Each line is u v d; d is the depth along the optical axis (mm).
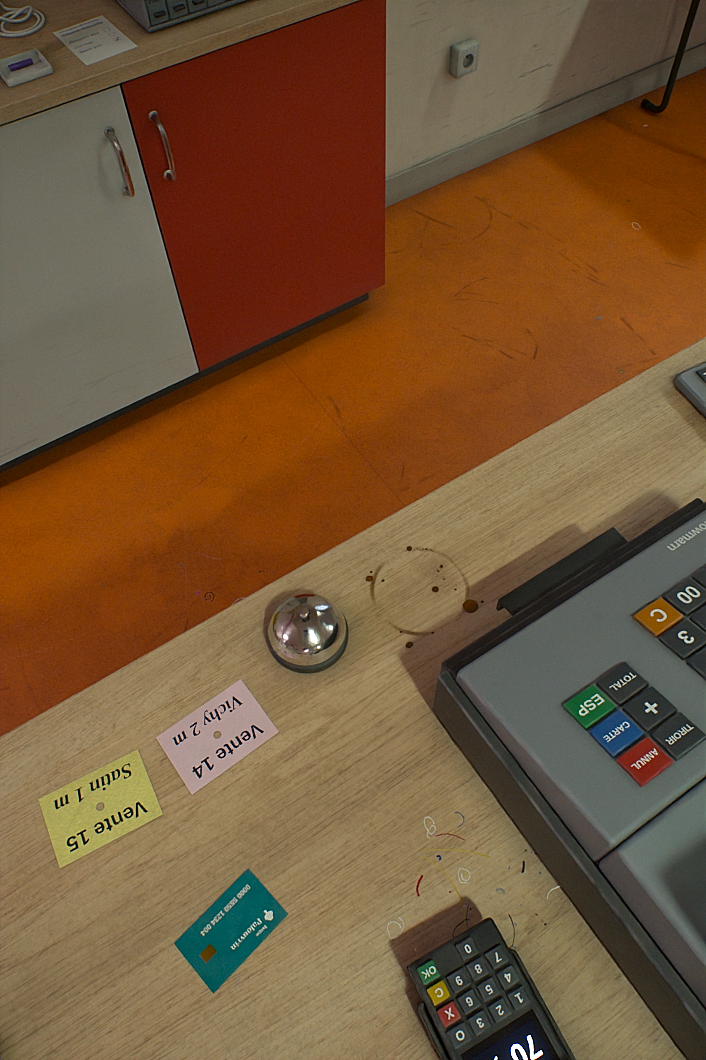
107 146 1573
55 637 1844
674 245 2519
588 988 672
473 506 933
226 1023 665
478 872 722
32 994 679
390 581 883
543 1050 614
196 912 710
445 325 2353
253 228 1913
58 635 1846
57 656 1819
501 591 873
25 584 1920
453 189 2694
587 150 2794
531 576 882
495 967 642
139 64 1481
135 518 2014
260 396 2222
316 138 1831
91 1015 670
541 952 687
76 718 807
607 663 684
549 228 2576
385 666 830
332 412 2185
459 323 2356
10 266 1638
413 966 647
